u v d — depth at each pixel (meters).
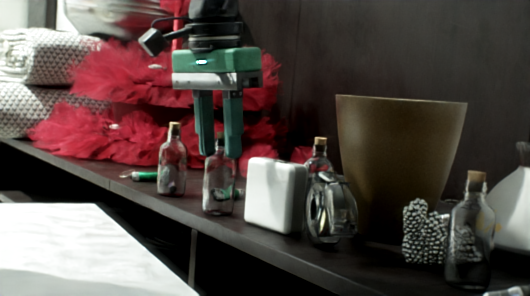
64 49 1.710
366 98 0.812
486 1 1.211
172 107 1.461
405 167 0.812
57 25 3.333
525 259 0.771
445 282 0.678
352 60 1.500
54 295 0.675
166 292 0.711
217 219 0.904
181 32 0.887
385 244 0.828
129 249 0.874
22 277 0.725
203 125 0.940
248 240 0.812
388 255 0.773
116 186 1.153
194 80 0.920
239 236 0.828
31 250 0.835
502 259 0.795
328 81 1.566
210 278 0.934
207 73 0.903
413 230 0.715
